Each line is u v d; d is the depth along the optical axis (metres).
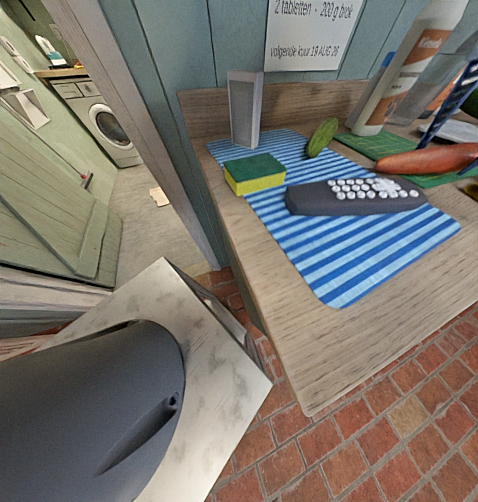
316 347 0.087
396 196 0.133
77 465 0.087
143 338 0.188
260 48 0.222
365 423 0.603
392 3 0.228
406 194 0.134
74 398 0.100
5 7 1.014
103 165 1.607
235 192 0.166
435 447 0.560
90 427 0.098
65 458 0.083
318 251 0.124
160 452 0.149
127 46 0.178
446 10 0.156
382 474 0.526
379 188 0.137
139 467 0.125
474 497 0.492
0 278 0.485
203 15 0.179
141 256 1.104
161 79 0.212
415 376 0.688
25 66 0.993
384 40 0.267
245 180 0.151
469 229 0.141
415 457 0.547
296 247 0.126
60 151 1.105
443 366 0.709
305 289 0.108
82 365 0.120
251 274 0.115
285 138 0.271
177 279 0.285
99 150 1.621
